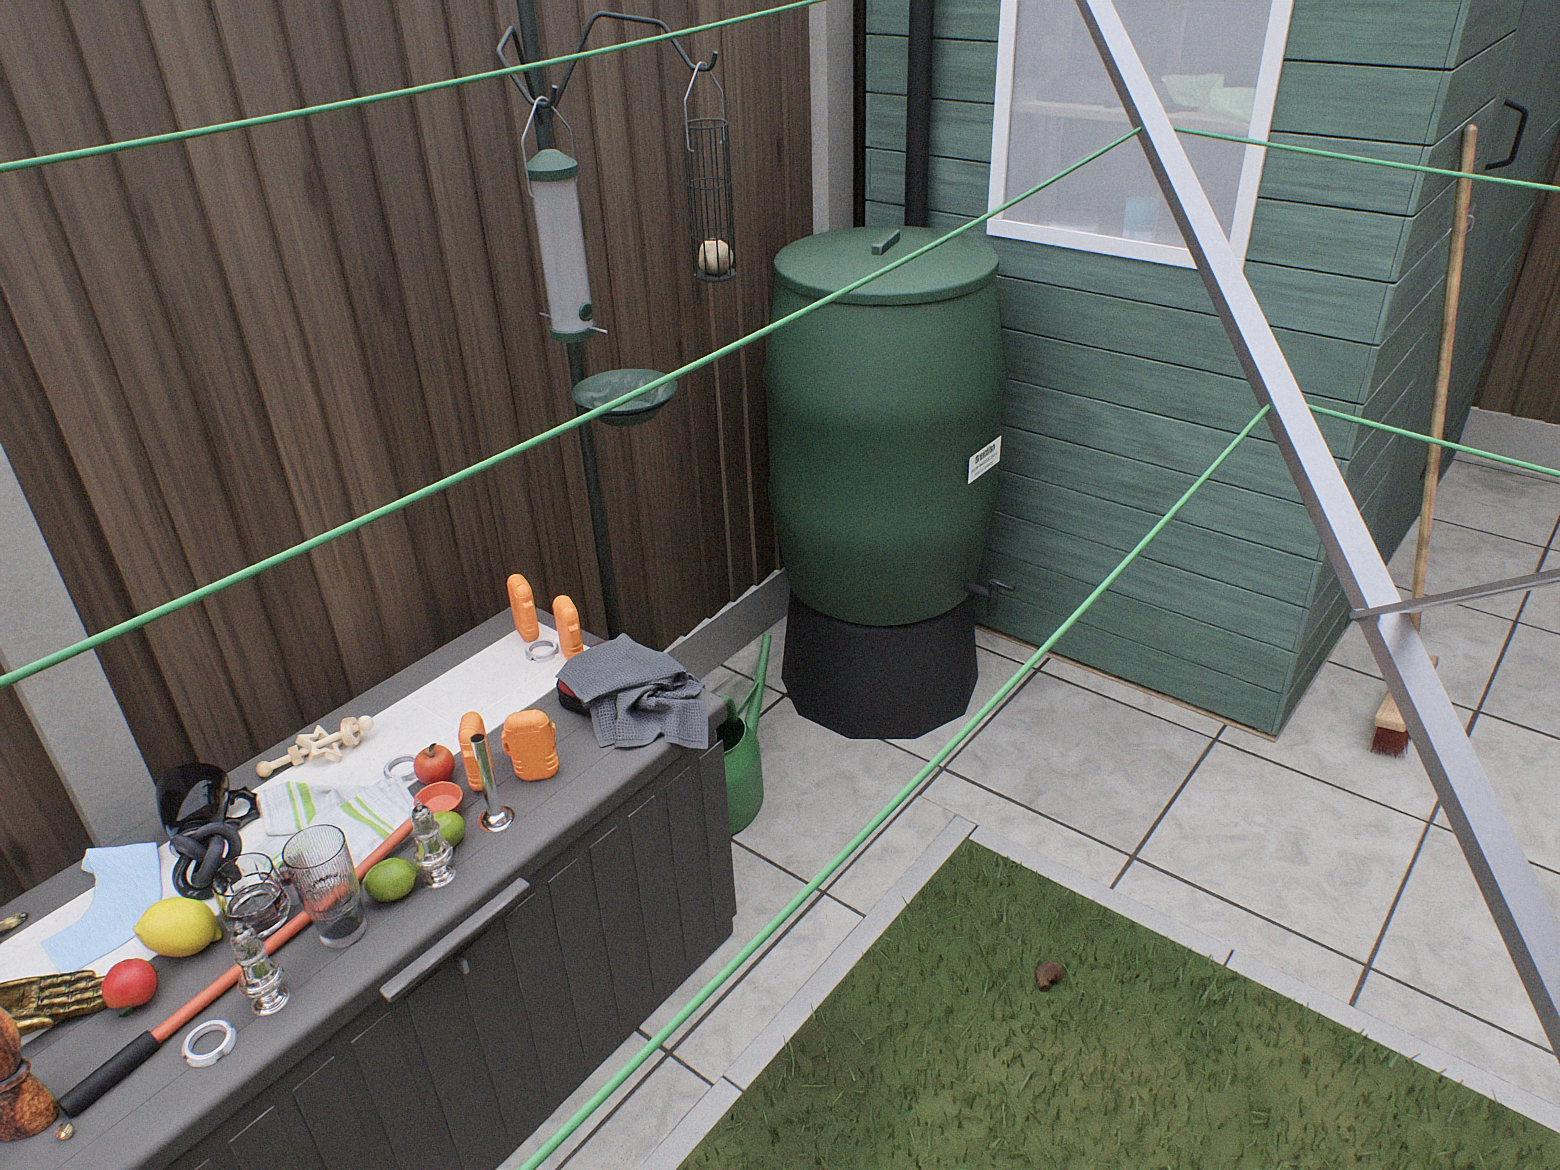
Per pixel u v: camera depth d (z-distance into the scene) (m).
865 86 2.672
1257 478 2.354
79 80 1.423
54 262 1.464
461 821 1.620
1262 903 2.223
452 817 1.611
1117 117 2.220
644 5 2.086
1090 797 2.486
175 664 1.762
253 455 1.758
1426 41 1.842
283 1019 1.396
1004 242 2.476
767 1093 1.919
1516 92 2.393
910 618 2.506
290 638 1.907
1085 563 2.721
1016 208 3.221
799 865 2.349
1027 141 3.149
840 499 2.331
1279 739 2.624
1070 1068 1.937
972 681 2.797
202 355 1.643
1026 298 2.503
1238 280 0.845
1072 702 2.765
